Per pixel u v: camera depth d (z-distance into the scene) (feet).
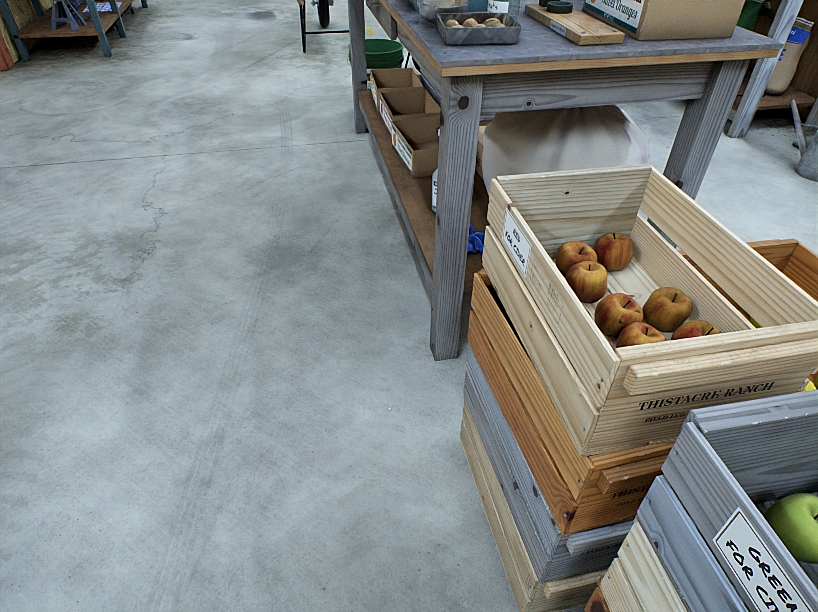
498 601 3.556
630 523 2.746
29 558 3.747
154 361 5.212
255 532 3.905
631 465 2.310
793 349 1.999
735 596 1.591
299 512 4.026
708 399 2.192
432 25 3.997
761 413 1.716
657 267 3.148
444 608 3.520
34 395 4.873
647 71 3.841
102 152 8.849
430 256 5.315
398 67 9.572
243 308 5.833
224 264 6.457
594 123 4.544
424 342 5.449
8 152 8.818
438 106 7.512
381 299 5.972
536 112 4.851
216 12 16.785
